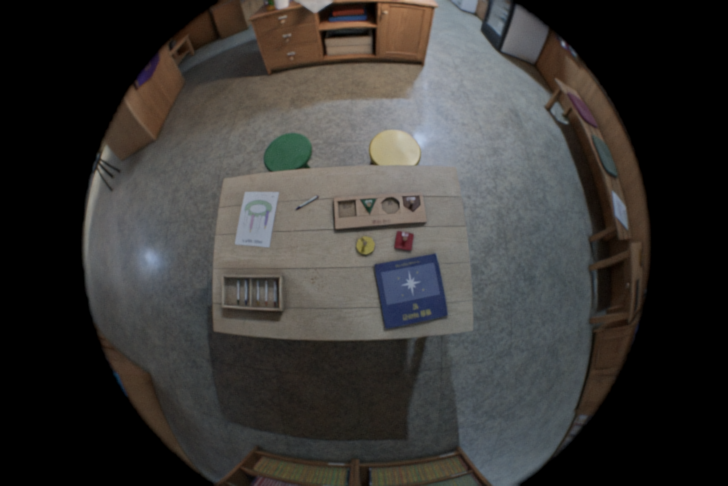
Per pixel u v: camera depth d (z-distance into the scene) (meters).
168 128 1.713
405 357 1.324
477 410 1.233
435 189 0.973
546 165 1.600
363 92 1.710
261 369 1.298
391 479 0.906
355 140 1.608
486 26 1.859
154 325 1.322
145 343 1.280
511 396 1.242
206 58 1.989
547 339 1.319
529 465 0.998
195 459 1.004
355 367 1.313
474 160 1.585
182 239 1.466
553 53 1.393
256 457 1.048
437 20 2.080
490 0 1.299
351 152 1.587
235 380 1.274
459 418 1.226
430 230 0.938
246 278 0.892
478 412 1.229
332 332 0.860
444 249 0.922
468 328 0.860
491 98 1.734
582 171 1.612
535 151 1.625
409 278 0.891
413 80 1.750
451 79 1.769
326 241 0.928
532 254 1.446
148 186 1.572
